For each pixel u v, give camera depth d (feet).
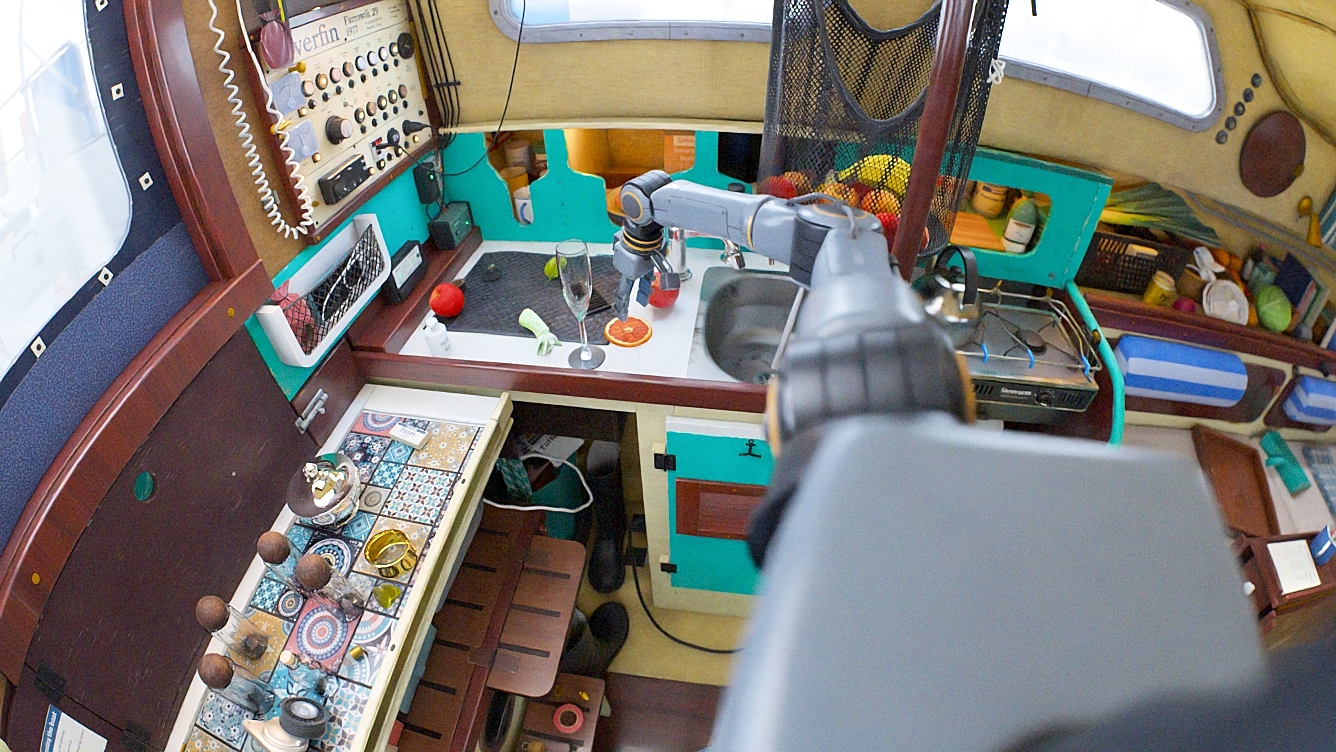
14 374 1.032
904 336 0.859
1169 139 2.776
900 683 0.369
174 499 1.764
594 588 5.063
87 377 1.409
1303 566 2.254
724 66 3.142
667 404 2.947
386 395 3.112
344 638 2.023
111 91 1.248
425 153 3.448
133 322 1.629
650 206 2.392
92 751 1.040
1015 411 3.361
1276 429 3.889
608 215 4.174
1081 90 2.731
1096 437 3.175
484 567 3.361
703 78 3.224
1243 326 3.273
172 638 1.672
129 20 1.164
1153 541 0.436
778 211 1.936
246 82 1.898
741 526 3.675
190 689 1.725
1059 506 0.477
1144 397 3.930
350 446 2.818
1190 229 3.633
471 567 3.357
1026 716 0.337
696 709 4.286
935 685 0.365
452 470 2.710
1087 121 2.898
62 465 1.227
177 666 1.671
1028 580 0.423
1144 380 3.451
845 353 0.878
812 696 0.368
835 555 0.455
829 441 0.579
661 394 2.900
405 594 2.198
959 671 0.371
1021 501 0.485
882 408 0.812
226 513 2.074
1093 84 2.677
